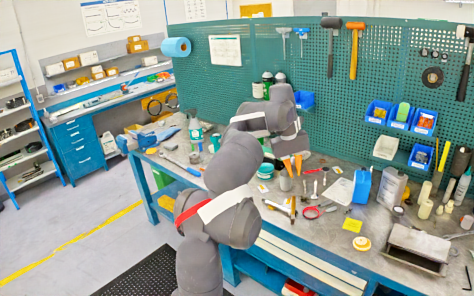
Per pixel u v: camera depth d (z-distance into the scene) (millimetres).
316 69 1537
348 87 1448
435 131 1141
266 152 1644
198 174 1612
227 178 583
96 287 1901
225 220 570
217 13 4948
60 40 3104
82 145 3174
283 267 1366
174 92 4173
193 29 2087
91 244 2331
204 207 587
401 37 1151
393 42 1187
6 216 2720
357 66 1364
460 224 1047
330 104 1568
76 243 2342
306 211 1276
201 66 2202
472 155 1080
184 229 608
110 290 1870
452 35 992
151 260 2139
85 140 3188
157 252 2221
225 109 2217
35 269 2038
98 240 2378
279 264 1379
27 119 2946
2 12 2489
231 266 1772
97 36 3462
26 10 2680
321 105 1612
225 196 590
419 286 829
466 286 783
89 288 1890
